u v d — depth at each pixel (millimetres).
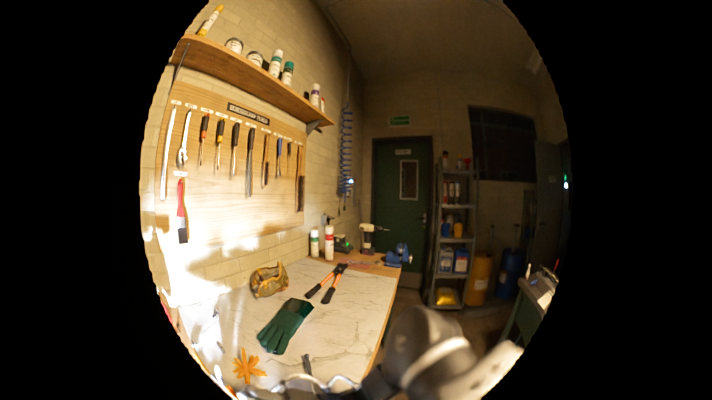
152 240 165
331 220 1612
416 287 2257
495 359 54
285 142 978
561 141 595
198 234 447
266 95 753
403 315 207
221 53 352
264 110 811
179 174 358
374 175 2444
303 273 939
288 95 788
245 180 710
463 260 1570
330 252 1159
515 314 498
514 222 1549
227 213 607
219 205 566
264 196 833
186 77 295
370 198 2432
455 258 1621
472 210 1853
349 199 2032
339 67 1665
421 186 2289
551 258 769
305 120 1142
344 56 1772
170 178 309
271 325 437
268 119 828
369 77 2469
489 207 1747
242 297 570
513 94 1482
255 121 742
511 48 867
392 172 2463
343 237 1390
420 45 1630
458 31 1186
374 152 2430
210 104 469
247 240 730
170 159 303
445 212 2008
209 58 335
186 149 384
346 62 1836
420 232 2277
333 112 1594
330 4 1031
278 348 341
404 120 2194
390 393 136
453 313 1547
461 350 108
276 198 922
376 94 2419
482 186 1799
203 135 436
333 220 1651
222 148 570
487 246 1730
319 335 472
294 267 1003
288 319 480
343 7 1182
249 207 735
